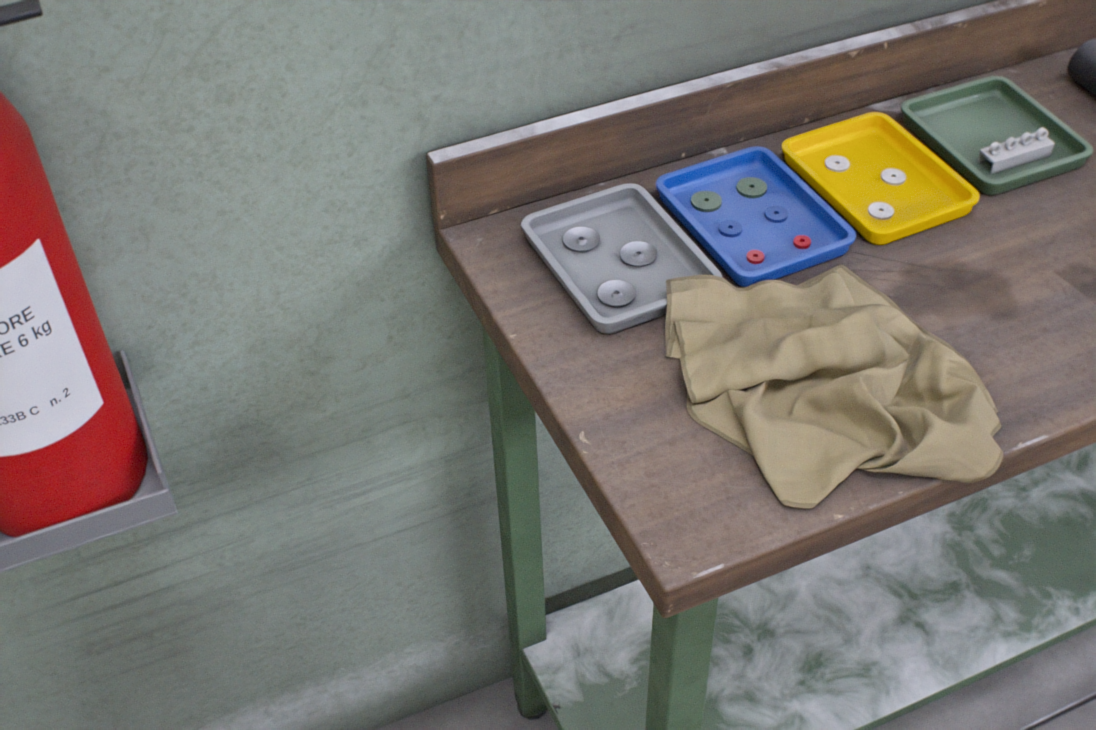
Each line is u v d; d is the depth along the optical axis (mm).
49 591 1400
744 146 1325
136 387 1211
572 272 1191
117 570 1422
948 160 1289
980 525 1843
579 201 1234
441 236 1243
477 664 1861
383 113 1163
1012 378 1087
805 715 1642
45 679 1497
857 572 1794
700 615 1059
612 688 1680
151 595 1473
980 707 1859
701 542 979
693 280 1145
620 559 1826
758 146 1324
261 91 1097
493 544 1677
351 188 1205
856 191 1262
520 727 1864
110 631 1486
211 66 1061
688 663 1108
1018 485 1891
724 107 1286
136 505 1116
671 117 1266
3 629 1410
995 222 1230
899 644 1711
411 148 1202
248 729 1737
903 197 1254
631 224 1236
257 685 1677
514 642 1741
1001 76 1404
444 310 1360
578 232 1227
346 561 1577
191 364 1268
